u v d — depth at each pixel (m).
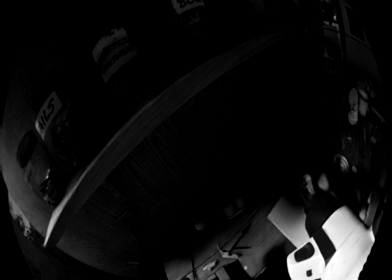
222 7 0.228
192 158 0.368
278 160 0.482
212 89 0.315
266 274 0.251
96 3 0.102
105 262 0.344
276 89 0.469
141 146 0.277
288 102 0.581
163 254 0.446
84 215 0.243
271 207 0.384
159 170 0.326
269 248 0.301
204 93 0.308
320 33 0.722
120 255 0.372
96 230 0.279
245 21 0.273
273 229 0.333
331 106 0.424
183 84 0.104
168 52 0.227
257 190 0.456
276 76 0.438
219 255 0.366
